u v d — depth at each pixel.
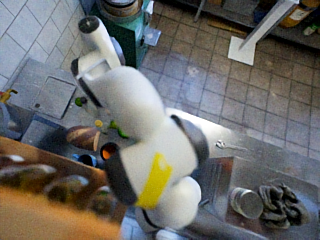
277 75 2.243
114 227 0.140
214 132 1.007
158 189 0.272
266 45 2.355
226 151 0.984
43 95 0.949
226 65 2.199
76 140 0.840
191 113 1.970
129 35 1.366
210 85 2.095
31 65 0.992
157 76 2.047
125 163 0.271
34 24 0.979
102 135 0.931
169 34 2.229
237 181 0.602
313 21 2.086
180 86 2.045
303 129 2.073
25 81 0.963
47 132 0.904
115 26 1.321
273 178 0.619
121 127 0.279
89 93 0.376
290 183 0.621
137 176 0.263
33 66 0.991
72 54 1.409
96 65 0.489
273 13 1.697
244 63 2.238
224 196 0.605
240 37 2.344
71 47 1.366
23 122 0.676
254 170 0.619
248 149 1.002
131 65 1.796
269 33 2.180
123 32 1.356
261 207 0.530
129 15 1.315
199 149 0.288
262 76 2.214
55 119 0.926
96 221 0.139
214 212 0.637
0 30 0.822
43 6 1.002
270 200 0.592
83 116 0.947
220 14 2.150
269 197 0.573
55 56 1.219
